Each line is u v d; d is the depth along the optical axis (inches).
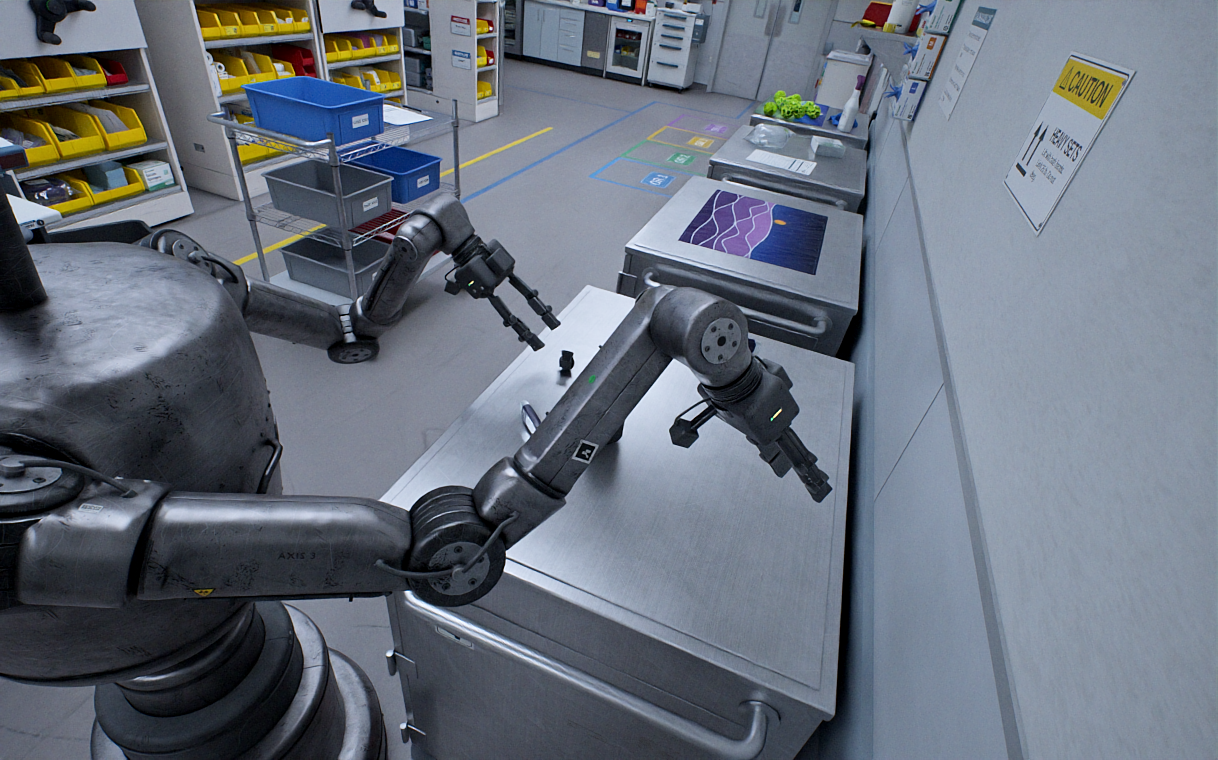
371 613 68.32
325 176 107.57
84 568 18.53
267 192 161.81
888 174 90.76
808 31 336.64
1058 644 16.93
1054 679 16.62
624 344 24.54
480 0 223.83
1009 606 20.02
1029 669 17.86
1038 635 17.97
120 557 18.87
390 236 124.21
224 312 27.44
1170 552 14.07
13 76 108.28
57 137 117.51
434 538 22.86
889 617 30.38
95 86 118.55
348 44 173.36
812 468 26.48
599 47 356.25
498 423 38.91
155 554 19.66
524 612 31.80
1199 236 16.70
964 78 56.71
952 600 24.15
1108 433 17.82
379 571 22.84
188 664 35.60
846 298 60.83
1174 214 18.14
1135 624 14.40
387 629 67.02
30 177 120.70
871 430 46.47
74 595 18.74
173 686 35.37
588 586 29.85
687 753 33.24
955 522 26.30
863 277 74.59
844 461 40.30
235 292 36.39
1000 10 51.35
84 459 21.09
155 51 138.92
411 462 88.02
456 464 35.50
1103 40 27.67
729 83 365.39
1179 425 15.11
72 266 26.55
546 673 28.81
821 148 108.48
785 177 95.64
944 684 22.55
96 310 24.36
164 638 28.23
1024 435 22.83
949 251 42.12
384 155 118.37
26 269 23.19
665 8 334.09
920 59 77.62
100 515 19.08
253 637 39.65
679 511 34.64
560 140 239.52
